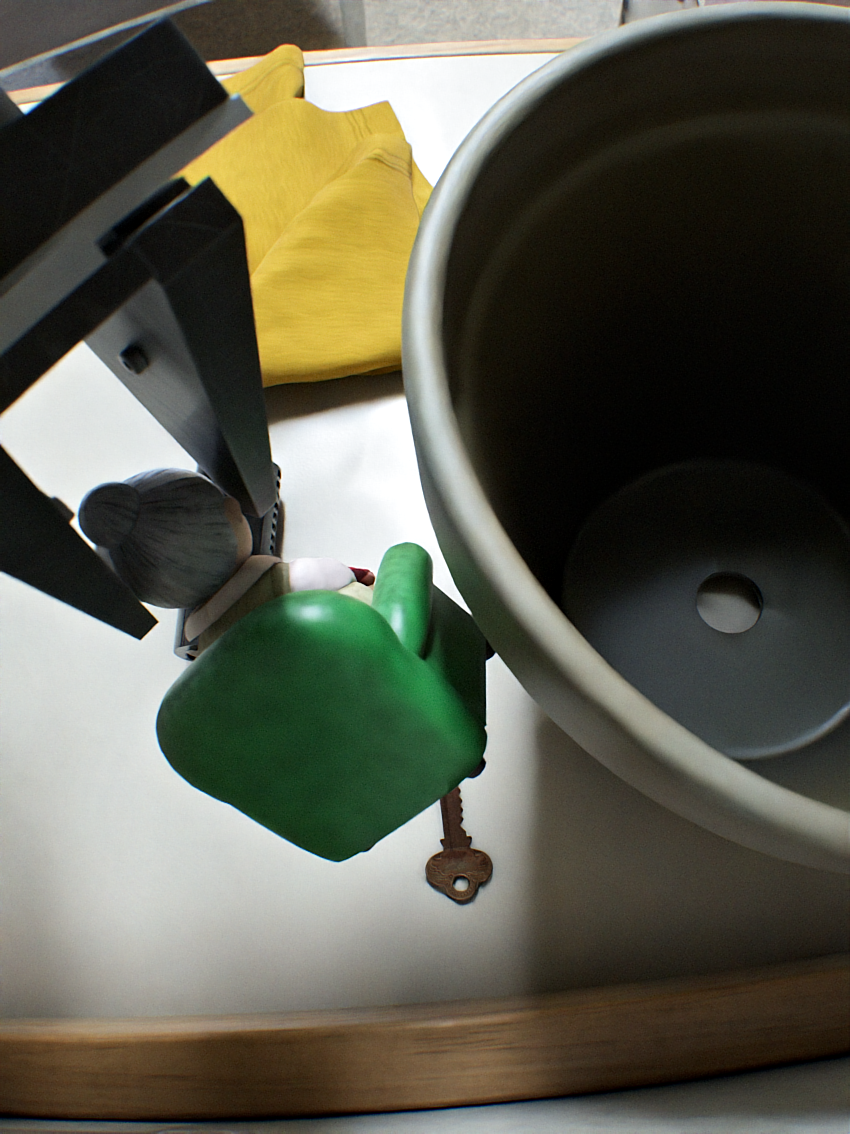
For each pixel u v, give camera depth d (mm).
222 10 1789
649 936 367
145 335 178
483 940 366
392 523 424
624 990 326
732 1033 290
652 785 203
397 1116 278
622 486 419
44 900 366
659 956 364
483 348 262
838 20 250
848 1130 199
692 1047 289
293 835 237
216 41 1753
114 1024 319
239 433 204
